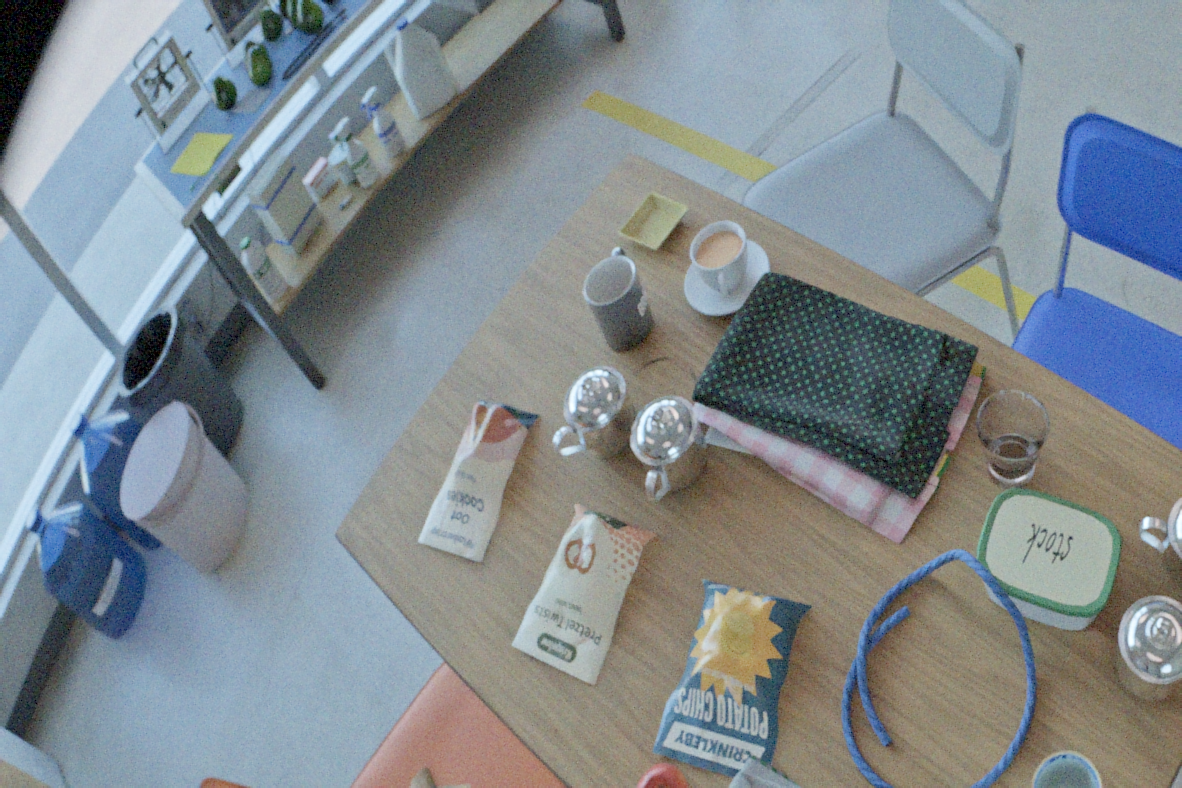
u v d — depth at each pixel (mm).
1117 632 1109
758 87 2533
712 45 2627
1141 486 1177
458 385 1273
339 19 1714
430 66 2227
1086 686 1087
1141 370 1580
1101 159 1378
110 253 2649
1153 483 1178
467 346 1299
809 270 1315
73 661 1938
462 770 1356
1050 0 2657
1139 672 1010
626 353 1275
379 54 2335
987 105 1519
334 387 2219
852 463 1162
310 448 2149
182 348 1864
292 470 2127
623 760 1066
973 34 1456
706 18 2687
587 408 1131
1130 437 1203
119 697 1894
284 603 1981
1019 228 2291
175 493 1773
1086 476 1183
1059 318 1618
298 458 2140
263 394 2235
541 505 1192
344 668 1914
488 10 2544
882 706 1085
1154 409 1554
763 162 2409
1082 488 1178
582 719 1085
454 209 2434
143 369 1890
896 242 1694
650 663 1109
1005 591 1064
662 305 1304
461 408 1257
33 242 1448
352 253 2411
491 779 1349
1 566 1678
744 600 1093
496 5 2551
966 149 2400
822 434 1171
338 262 2404
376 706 1879
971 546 1153
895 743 1069
